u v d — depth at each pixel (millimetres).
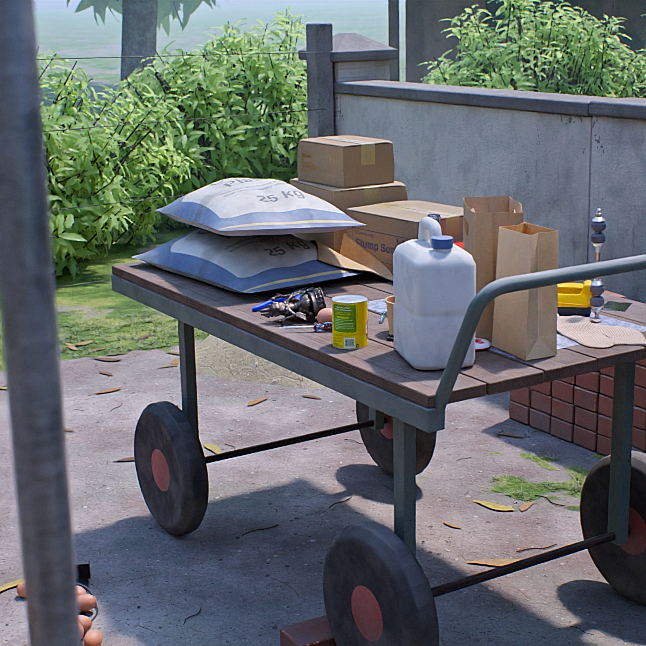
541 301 2584
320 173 3684
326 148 3638
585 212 4802
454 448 4261
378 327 2876
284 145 8780
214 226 3156
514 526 3620
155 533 3627
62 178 6933
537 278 2280
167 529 3578
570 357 2603
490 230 2664
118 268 3587
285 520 3699
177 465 3452
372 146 3624
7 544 3570
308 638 2869
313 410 4685
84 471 4118
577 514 3694
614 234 4694
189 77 8501
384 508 3771
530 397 4440
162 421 3492
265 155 8457
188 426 3465
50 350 830
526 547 3480
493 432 4409
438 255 2484
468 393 2428
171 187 7734
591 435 4191
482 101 5194
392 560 2603
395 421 2664
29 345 821
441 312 2499
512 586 3252
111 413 4697
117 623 3102
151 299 3412
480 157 5287
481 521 3661
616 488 3041
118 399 4862
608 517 3080
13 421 840
